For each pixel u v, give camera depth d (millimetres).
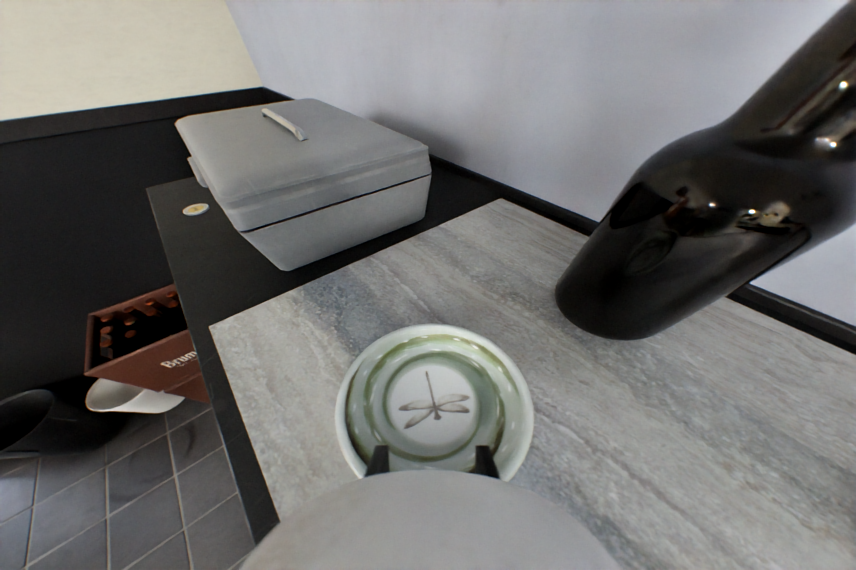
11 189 590
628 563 99
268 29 511
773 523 106
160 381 850
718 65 143
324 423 134
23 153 568
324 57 422
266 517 111
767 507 109
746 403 137
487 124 271
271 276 213
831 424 130
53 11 483
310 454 125
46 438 828
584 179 230
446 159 346
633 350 160
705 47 143
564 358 157
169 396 1035
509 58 219
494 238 240
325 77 455
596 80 185
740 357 155
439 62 271
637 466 120
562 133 222
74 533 822
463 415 128
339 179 180
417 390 137
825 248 152
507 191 294
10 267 672
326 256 226
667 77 160
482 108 264
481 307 185
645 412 135
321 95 503
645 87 169
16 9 463
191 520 838
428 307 186
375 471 68
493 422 124
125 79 581
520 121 243
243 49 655
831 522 106
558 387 145
